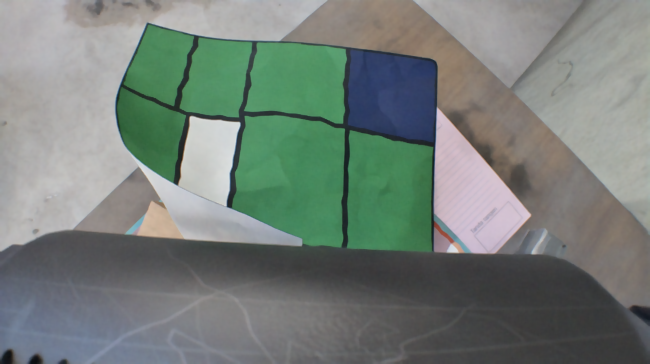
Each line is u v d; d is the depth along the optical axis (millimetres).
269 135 265
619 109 447
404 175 286
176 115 260
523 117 309
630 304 286
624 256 293
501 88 313
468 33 1425
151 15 1356
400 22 318
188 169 245
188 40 298
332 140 273
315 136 269
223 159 258
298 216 250
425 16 321
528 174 300
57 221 1202
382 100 299
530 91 1022
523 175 300
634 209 299
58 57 1305
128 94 242
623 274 290
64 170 1234
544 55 1292
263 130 267
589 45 834
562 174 302
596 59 700
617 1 916
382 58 309
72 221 1206
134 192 278
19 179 1218
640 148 341
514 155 303
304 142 266
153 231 248
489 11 1451
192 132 259
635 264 292
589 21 1049
